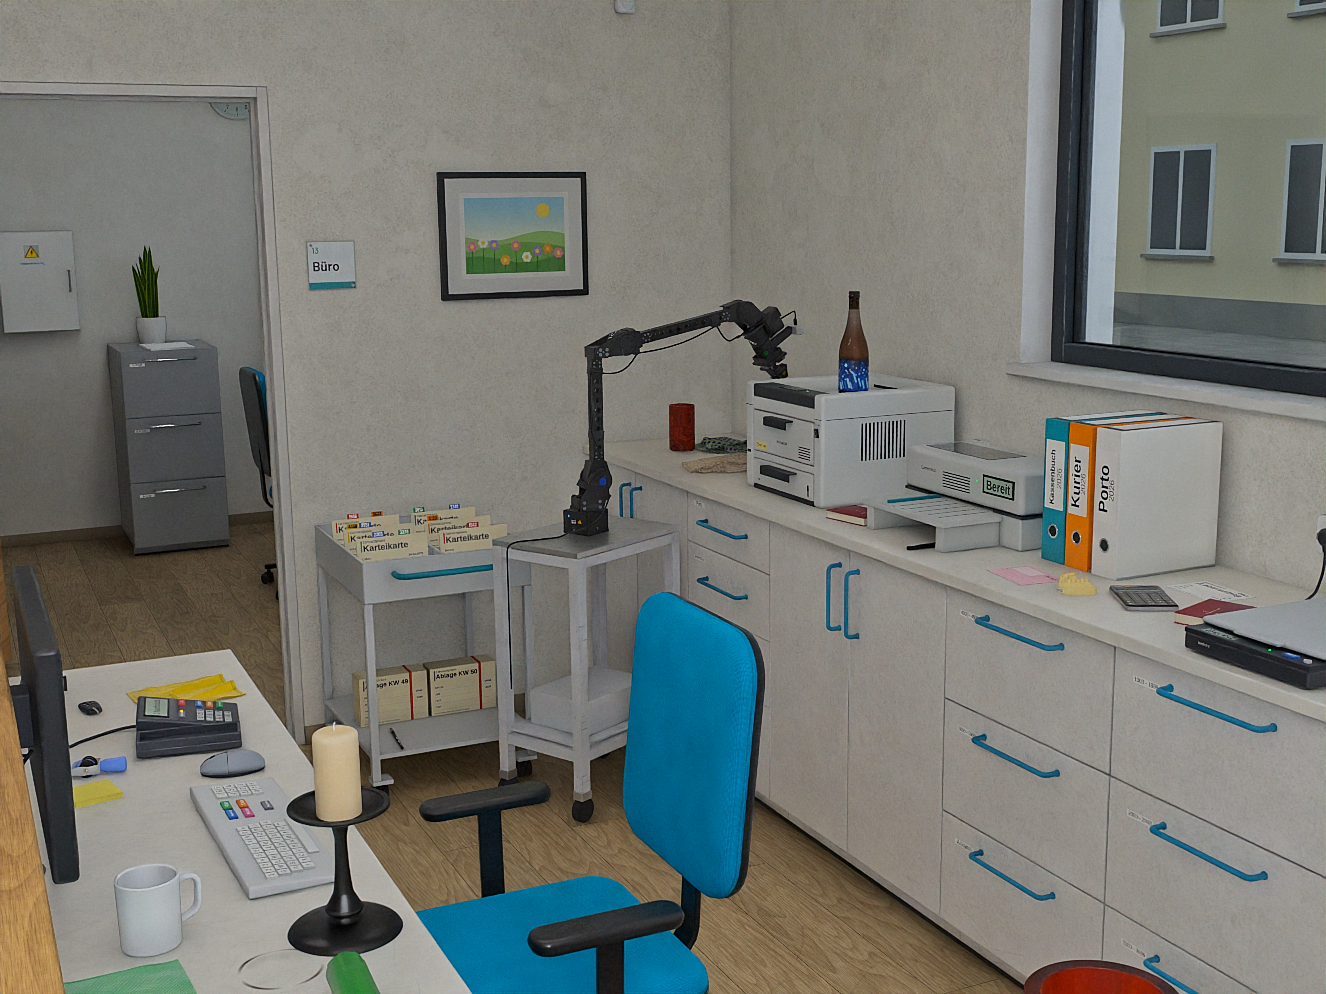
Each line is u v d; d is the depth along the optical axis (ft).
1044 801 10.352
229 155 26.666
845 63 15.035
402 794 14.916
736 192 17.285
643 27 16.661
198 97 15.005
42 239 25.296
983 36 13.071
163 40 14.637
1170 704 9.178
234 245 26.945
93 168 25.777
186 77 14.777
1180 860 9.221
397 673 15.404
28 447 26.052
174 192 26.382
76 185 25.708
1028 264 12.894
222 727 9.269
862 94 14.815
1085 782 9.949
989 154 13.142
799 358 16.354
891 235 14.587
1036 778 10.407
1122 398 11.933
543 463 16.990
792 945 11.785
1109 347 12.574
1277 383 10.935
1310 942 8.366
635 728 9.246
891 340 14.747
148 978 6.325
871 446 13.424
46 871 7.478
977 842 11.095
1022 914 10.687
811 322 16.063
